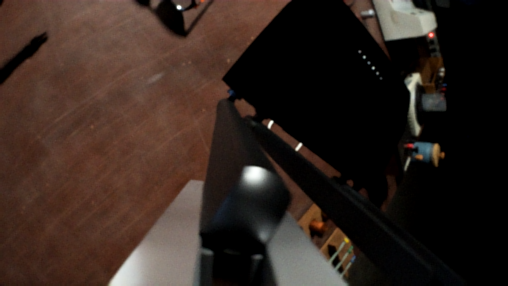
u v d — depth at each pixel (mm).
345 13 228
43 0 213
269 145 191
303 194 561
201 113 398
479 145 6771
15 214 211
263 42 207
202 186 63
